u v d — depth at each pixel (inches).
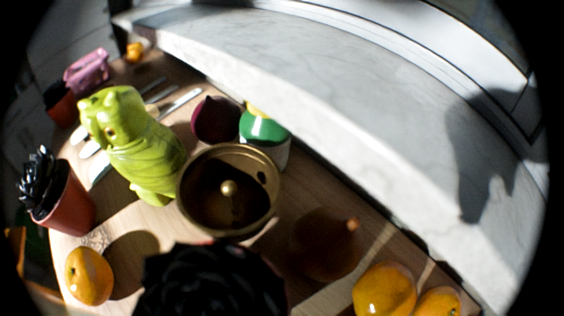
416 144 3.02
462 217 2.16
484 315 4.30
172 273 2.89
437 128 3.46
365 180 3.54
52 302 7.77
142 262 6.45
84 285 3.84
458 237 2.28
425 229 2.86
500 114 3.93
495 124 4.31
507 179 2.73
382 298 4.63
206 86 14.33
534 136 2.63
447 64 5.08
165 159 5.67
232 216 7.27
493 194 2.40
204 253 3.16
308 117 3.82
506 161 3.22
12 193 18.26
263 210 7.05
